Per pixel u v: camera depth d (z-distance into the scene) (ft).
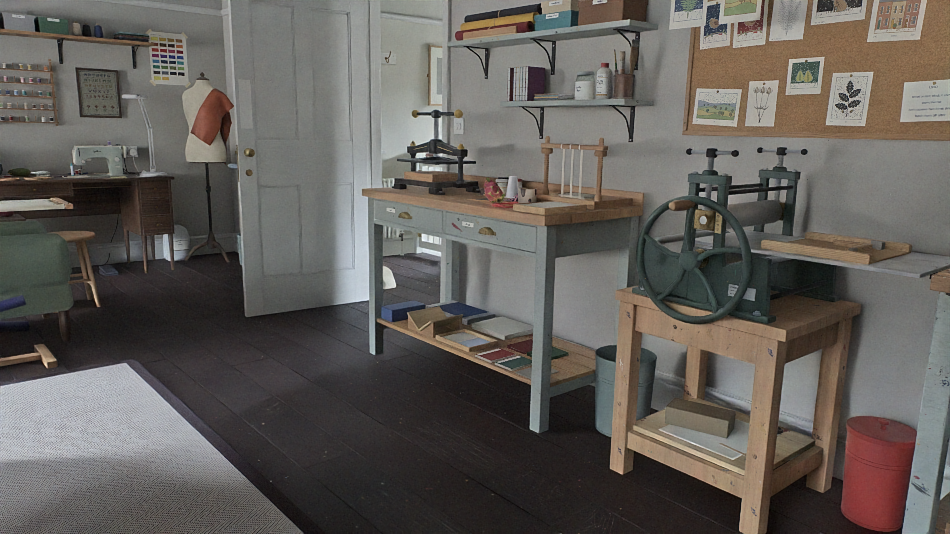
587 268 10.825
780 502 7.646
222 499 7.449
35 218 18.009
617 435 8.139
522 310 12.067
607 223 9.468
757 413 6.760
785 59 8.110
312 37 14.110
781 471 7.228
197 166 20.564
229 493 7.569
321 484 7.824
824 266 7.581
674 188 9.474
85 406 9.789
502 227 9.278
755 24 8.327
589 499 7.609
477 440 8.974
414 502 7.480
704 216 7.019
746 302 6.793
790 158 8.236
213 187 20.965
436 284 17.672
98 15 18.336
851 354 7.976
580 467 8.316
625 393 7.973
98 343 12.571
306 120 14.299
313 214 14.744
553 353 10.271
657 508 7.461
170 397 10.142
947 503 6.440
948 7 6.875
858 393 7.970
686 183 9.325
